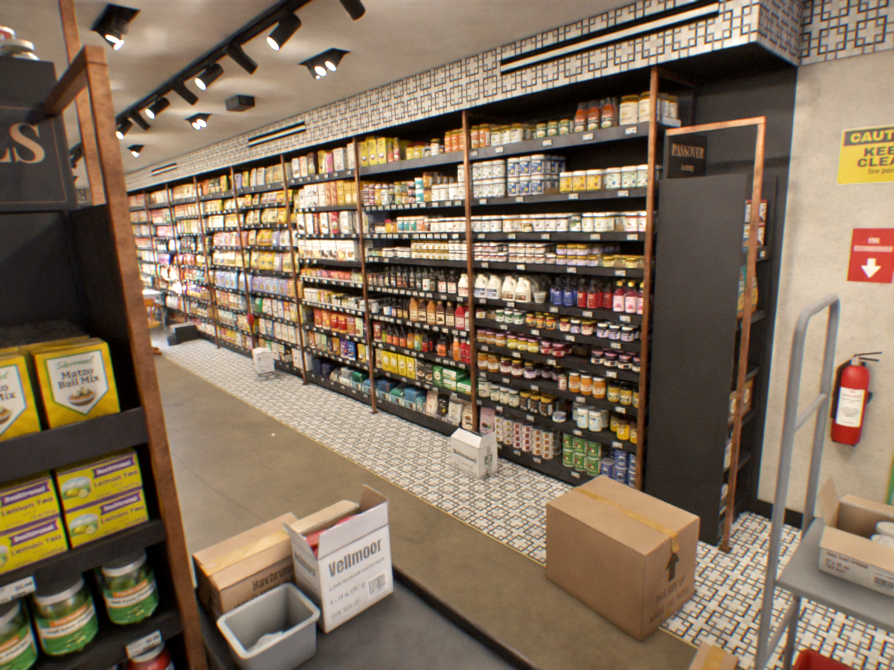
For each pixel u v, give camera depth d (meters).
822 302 1.341
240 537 1.307
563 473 3.550
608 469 3.313
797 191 2.691
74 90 0.976
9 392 0.866
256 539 1.295
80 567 0.957
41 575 0.916
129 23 2.356
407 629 1.166
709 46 2.293
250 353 7.119
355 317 5.373
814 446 1.587
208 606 1.211
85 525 0.969
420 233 4.198
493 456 3.743
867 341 2.589
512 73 3.065
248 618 1.115
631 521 2.382
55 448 0.902
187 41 2.763
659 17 2.452
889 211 2.437
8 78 1.149
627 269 2.961
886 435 2.598
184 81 3.492
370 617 1.205
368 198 4.648
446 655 1.092
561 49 2.809
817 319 2.729
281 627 1.170
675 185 2.659
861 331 2.600
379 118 4.012
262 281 6.492
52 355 0.900
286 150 5.115
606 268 3.049
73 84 0.935
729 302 2.573
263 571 1.188
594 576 2.389
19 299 1.169
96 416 0.960
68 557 0.939
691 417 2.817
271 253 6.263
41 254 1.185
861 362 2.618
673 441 2.916
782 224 2.767
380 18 2.572
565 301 3.313
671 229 2.715
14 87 1.158
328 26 2.649
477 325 4.173
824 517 1.375
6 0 2.142
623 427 3.177
